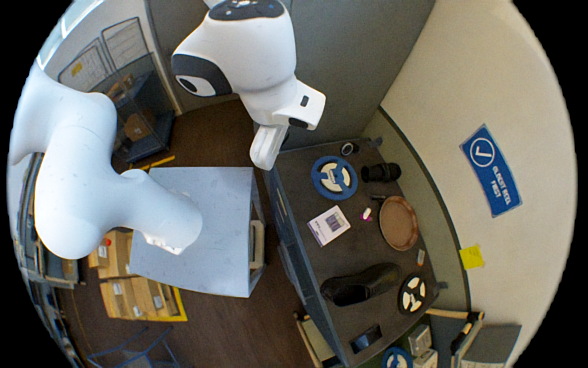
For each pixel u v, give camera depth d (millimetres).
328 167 543
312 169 528
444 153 350
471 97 196
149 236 264
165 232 251
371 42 282
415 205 515
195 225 346
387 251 438
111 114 110
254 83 141
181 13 691
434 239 429
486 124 179
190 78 130
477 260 231
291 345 881
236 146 1701
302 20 213
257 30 83
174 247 325
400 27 226
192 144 1649
